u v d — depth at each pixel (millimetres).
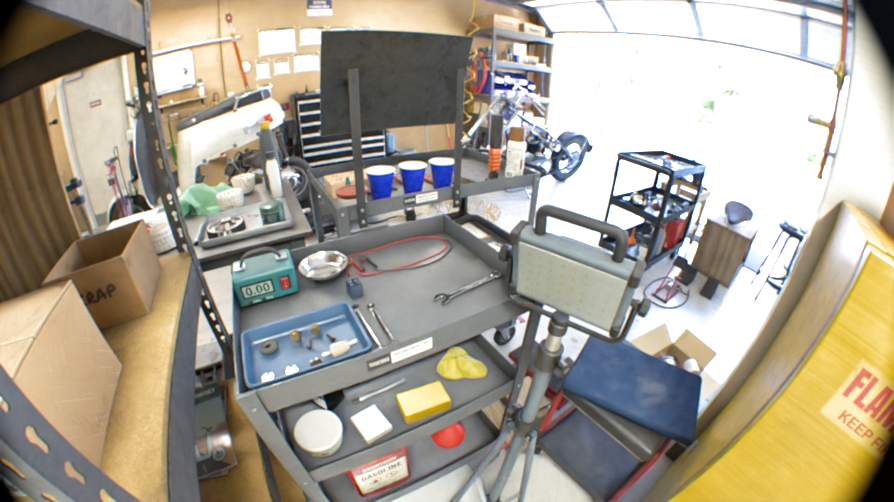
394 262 771
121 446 214
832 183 414
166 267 526
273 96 3284
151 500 178
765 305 1753
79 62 307
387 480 754
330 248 764
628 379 826
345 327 570
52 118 1852
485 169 1313
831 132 403
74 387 194
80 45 294
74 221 459
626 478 883
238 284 565
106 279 343
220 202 855
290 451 459
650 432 690
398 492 742
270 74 3146
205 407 661
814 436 241
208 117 1972
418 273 731
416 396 710
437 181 1025
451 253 811
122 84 2277
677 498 482
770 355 546
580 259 392
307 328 560
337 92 761
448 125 4646
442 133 4658
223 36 2659
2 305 172
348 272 712
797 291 543
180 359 369
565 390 868
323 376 430
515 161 1130
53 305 194
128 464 200
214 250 689
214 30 2571
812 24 1227
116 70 2163
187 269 528
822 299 320
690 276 2035
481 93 4270
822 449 224
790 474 267
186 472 252
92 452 182
